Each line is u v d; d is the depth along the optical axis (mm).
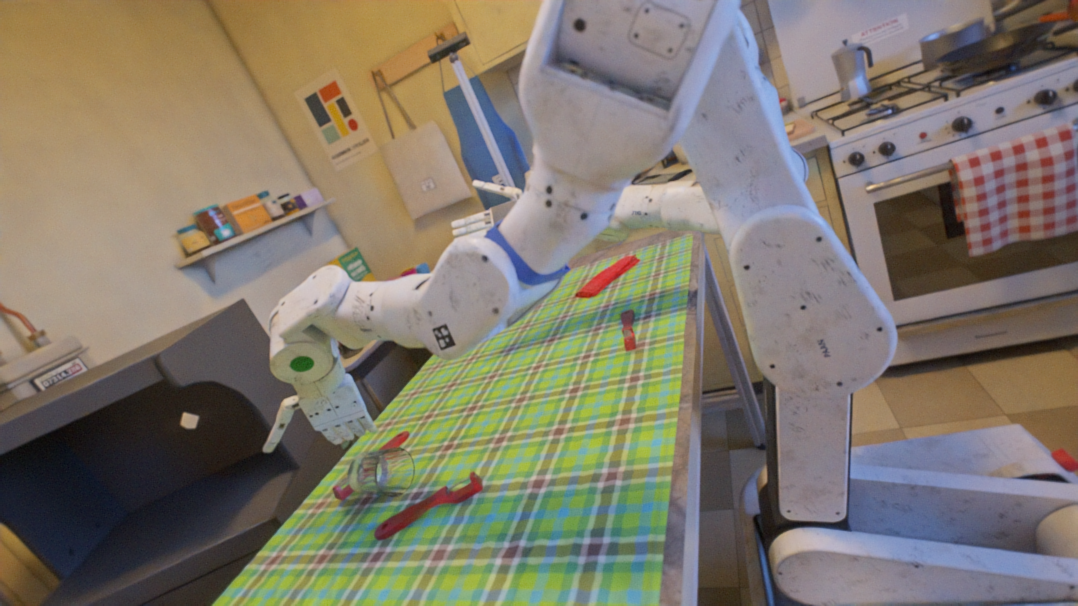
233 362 1100
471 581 575
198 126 2191
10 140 1601
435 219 2570
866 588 758
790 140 1479
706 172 605
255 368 1170
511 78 2164
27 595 1367
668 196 844
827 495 754
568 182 420
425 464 846
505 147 2230
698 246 1245
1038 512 805
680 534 518
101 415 1280
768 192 584
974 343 1547
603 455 679
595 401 806
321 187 2679
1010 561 702
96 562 1162
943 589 724
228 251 2162
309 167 2646
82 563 1188
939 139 1348
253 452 1368
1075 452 1228
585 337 1037
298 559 750
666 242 1371
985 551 719
